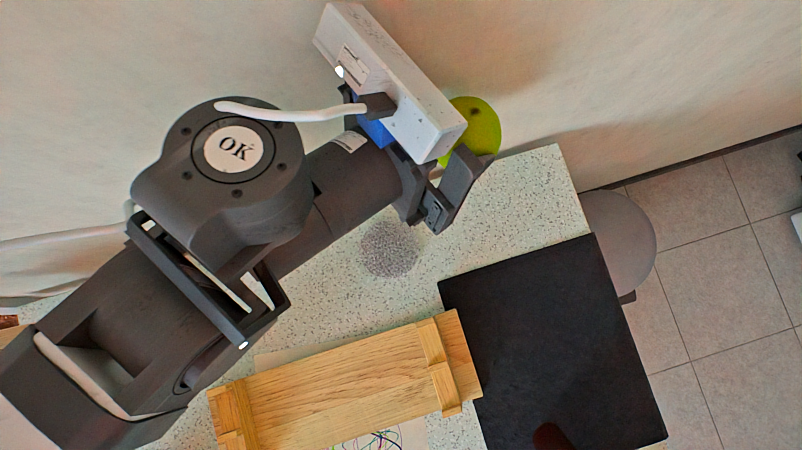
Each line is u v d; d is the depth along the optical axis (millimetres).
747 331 1328
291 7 249
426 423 579
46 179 344
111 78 259
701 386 1305
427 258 610
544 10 329
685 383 1306
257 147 195
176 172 185
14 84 241
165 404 232
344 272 608
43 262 514
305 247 265
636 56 465
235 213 188
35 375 204
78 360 216
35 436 199
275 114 189
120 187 394
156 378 212
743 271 1354
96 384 209
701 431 1287
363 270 608
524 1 311
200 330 224
